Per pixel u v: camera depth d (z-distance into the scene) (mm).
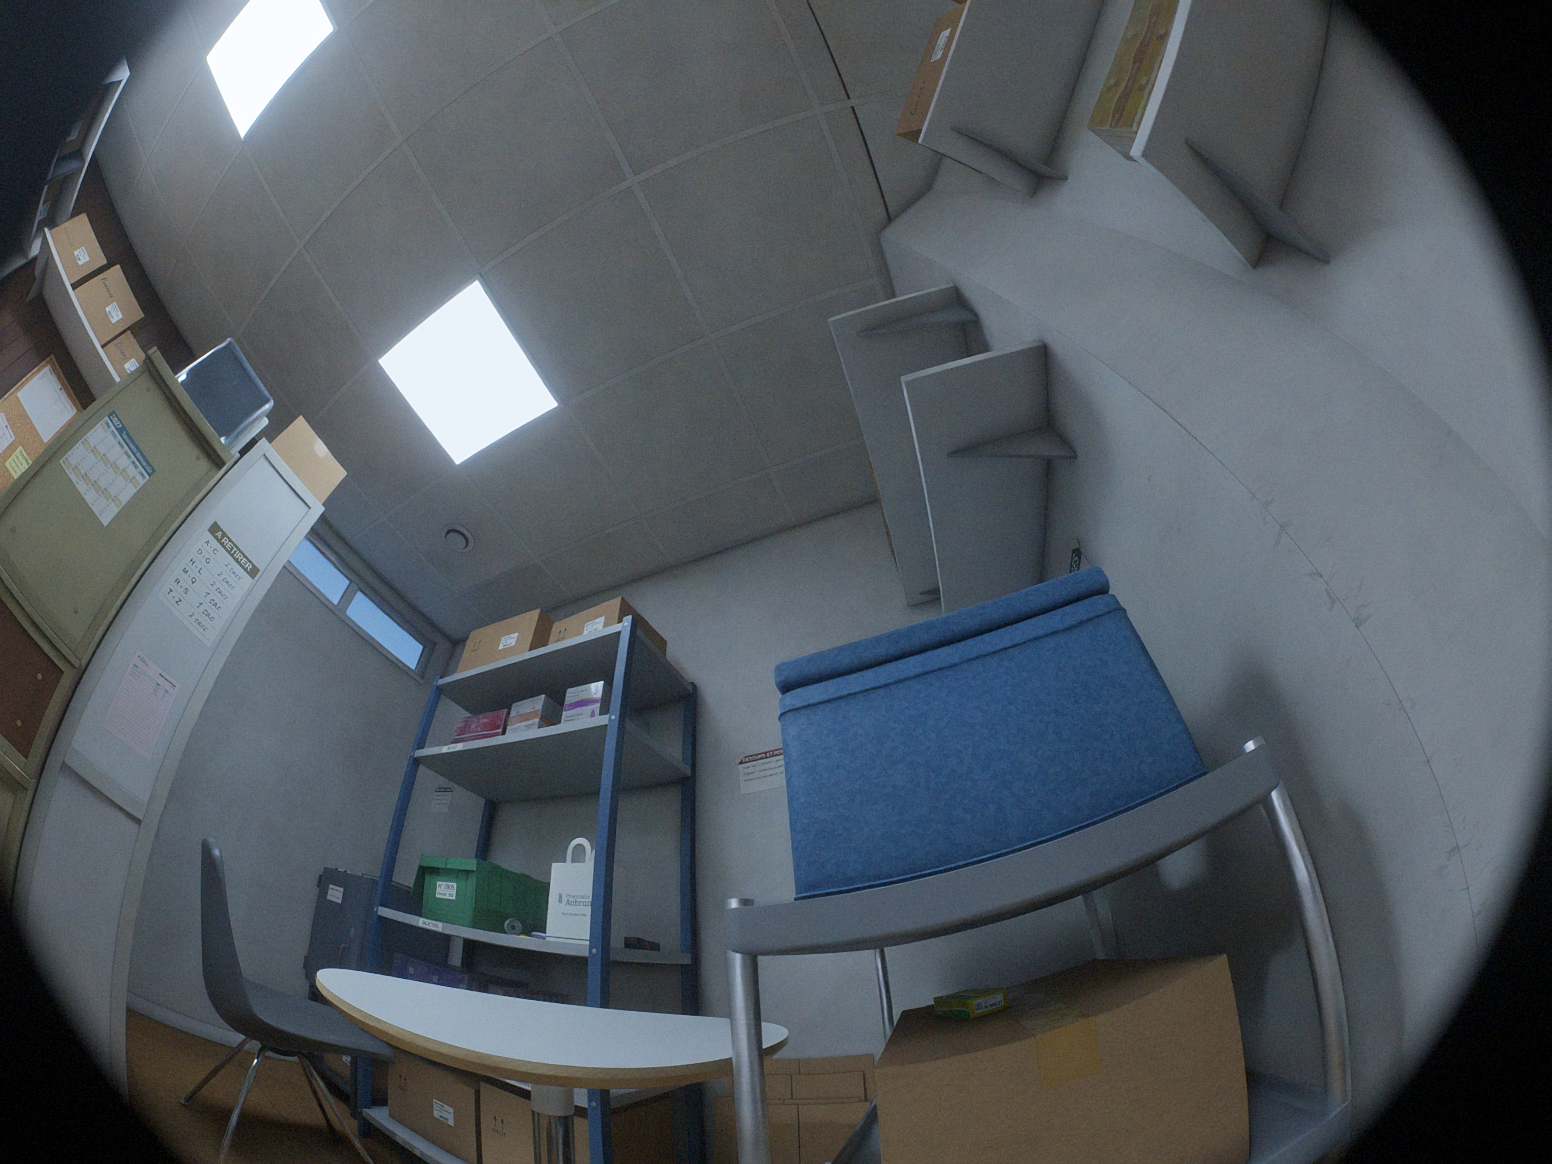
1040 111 586
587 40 778
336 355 1351
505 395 1605
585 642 1492
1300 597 256
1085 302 552
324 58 514
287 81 500
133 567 453
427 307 1319
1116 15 333
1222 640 394
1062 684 384
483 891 1041
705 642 1921
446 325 1370
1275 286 291
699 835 1395
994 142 633
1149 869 618
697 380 1663
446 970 922
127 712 417
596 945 828
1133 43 246
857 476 2002
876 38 819
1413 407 145
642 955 929
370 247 1102
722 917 1193
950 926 289
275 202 831
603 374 1612
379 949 954
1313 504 243
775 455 1912
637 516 2086
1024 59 504
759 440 1858
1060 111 576
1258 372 312
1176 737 305
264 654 1421
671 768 1455
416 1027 223
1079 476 686
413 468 1785
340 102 674
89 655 332
